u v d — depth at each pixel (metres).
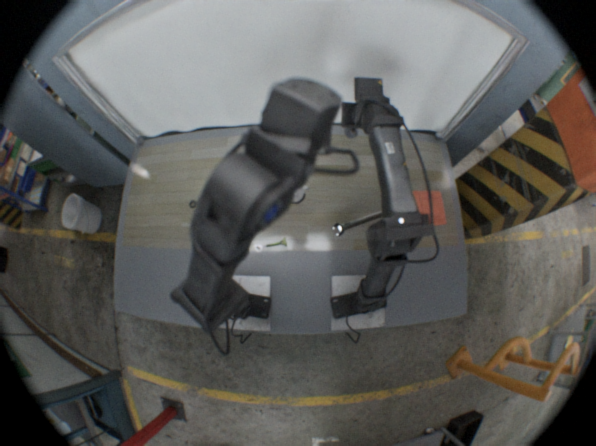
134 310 0.746
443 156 0.903
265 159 0.230
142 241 0.808
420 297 0.770
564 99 0.360
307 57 0.588
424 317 0.752
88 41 0.313
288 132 0.214
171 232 0.818
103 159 1.197
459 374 1.349
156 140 0.917
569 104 0.338
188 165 0.881
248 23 0.461
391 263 0.464
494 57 0.425
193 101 0.759
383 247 0.422
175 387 1.361
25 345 0.644
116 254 0.796
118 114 0.728
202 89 0.693
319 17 0.439
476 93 0.600
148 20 0.359
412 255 0.806
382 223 0.393
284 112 0.203
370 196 0.852
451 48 0.457
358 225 0.820
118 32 0.346
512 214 0.894
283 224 0.827
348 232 0.822
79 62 0.365
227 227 0.225
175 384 1.368
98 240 1.623
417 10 0.368
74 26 0.243
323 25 0.465
